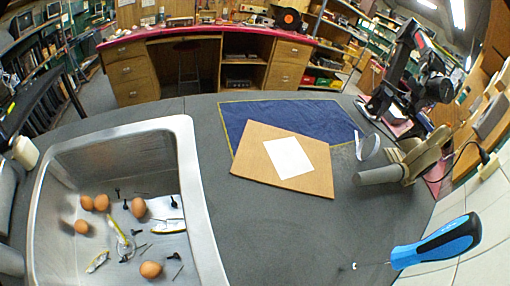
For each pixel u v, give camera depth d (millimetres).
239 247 208
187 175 259
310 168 317
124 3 807
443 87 165
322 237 236
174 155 387
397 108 696
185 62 1743
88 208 259
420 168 277
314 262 207
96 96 1486
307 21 1752
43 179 142
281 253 211
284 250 215
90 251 213
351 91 2957
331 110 491
